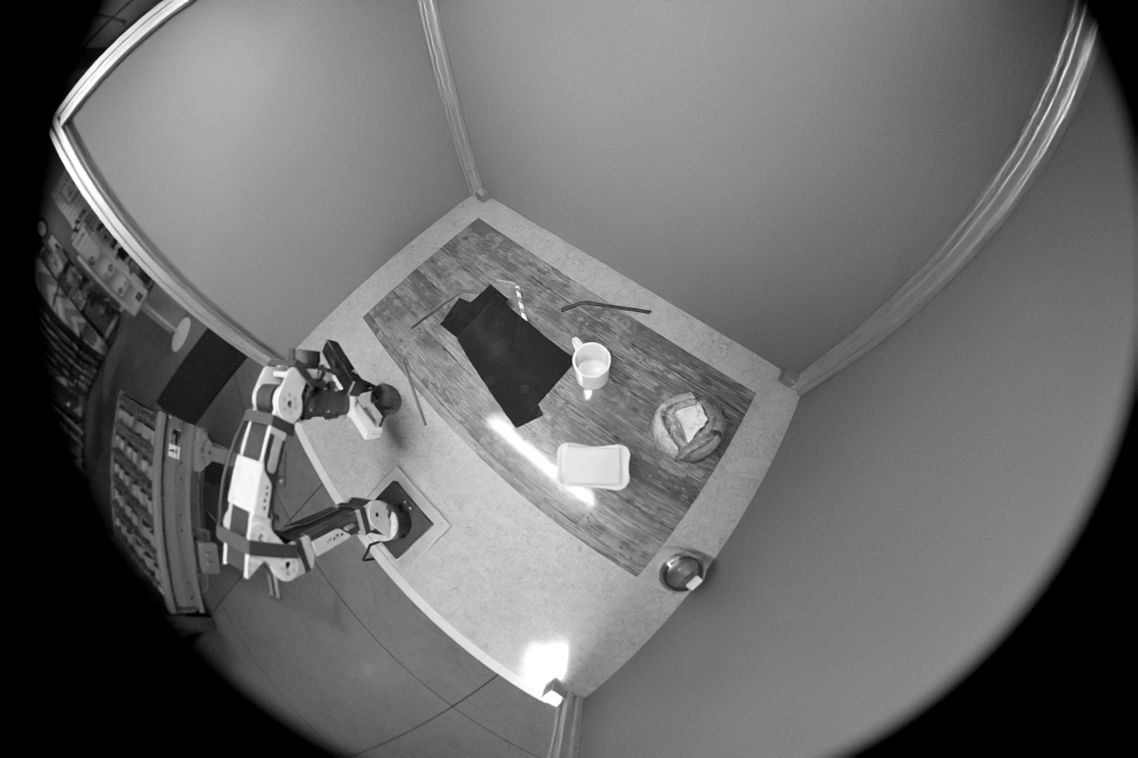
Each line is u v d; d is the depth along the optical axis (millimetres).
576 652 364
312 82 527
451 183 1086
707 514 564
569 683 306
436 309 882
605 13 453
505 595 450
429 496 581
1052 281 101
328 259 798
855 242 437
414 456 637
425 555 489
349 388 406
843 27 260
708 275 732
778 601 239
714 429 623
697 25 385
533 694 279
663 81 488
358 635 575
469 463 640
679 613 402
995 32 111
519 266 983
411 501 549
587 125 662
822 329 594
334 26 490
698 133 516
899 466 236
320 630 515
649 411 721
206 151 363
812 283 548
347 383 410
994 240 217
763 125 431
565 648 371
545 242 1043
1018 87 122
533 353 811
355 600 704
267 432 266
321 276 796
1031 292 131
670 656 284
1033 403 87
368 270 948
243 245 536
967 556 68
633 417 713
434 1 630
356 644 534
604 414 719
